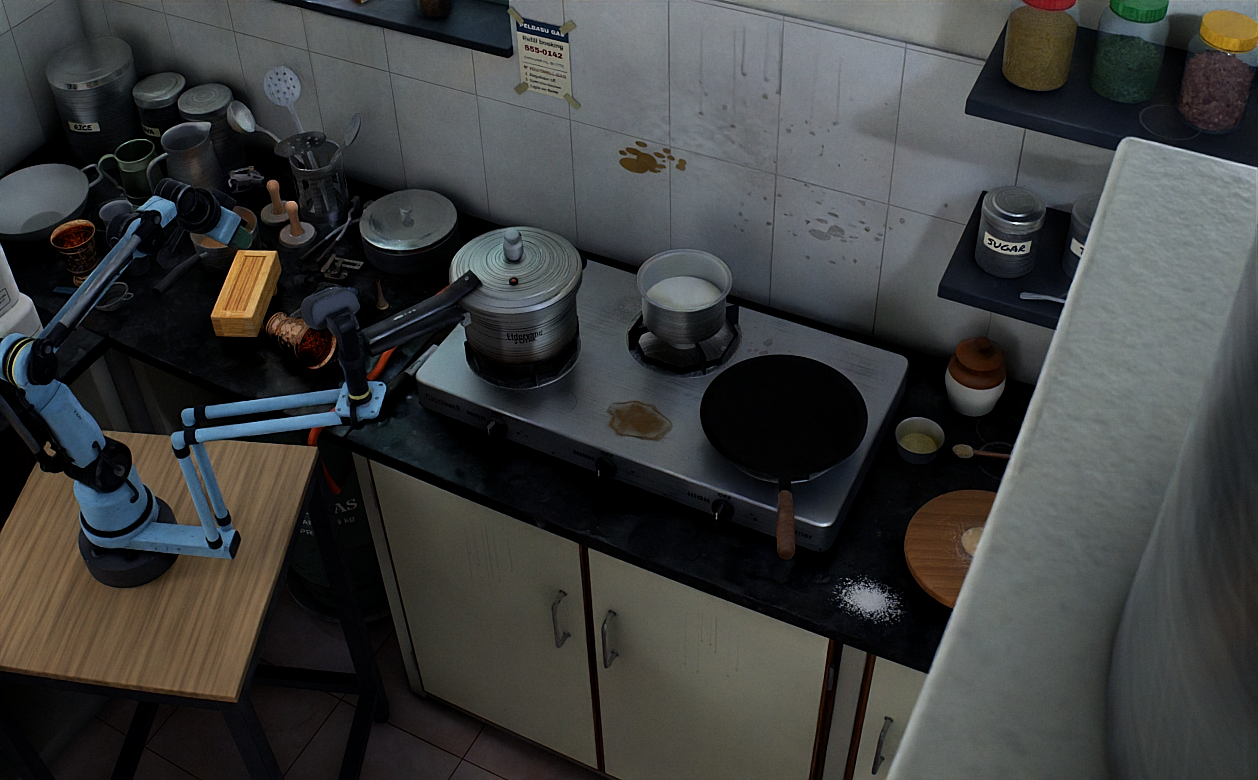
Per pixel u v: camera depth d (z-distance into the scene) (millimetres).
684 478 2014
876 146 2141
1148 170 583
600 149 2423
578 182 2495
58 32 2891
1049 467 446
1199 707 288
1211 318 503
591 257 2574
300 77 2697
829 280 2345
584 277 2395
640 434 2086
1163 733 308
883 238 2238
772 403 2068
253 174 2766
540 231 2207
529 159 2521
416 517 2264
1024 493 438
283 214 2691
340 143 2753
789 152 2229
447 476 2135
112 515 1902
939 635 1864
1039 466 447
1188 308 509
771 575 1962
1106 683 377
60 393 1785
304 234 2637
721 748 2244
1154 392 473
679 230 2445
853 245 2276
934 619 1886
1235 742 270
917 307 2286
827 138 2177
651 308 2167
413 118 2607
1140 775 322
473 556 2249
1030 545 420
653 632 2125
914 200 2165
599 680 2297
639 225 2484
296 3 2560
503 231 2206
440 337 2401
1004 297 1884
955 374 2178
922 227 2187
